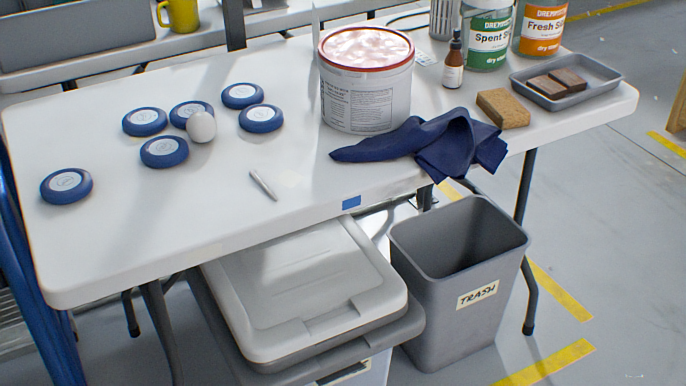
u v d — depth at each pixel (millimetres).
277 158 1222
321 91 1293
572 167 2446
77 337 1807
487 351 1792
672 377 1715
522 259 1606
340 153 1203
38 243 1046
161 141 1234
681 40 3281
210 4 1789
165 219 1089
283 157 1224
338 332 1382
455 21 1568
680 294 1944
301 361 1370
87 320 1890
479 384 1710
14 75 1491
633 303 1920
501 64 1475
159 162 1188
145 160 1196
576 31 3362
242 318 1379
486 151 1236
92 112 1357
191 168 1200
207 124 1234
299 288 1444
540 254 2086
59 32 1502
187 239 1051
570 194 2321
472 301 1603
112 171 1195
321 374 1371
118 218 1092
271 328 1357
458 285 1526
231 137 1278
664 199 2294
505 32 1425
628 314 1887
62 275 990
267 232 1097
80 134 1292
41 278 985
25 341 1198
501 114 1279
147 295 1489
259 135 1282
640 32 3353
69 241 1049
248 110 1315
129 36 1586
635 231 2165
